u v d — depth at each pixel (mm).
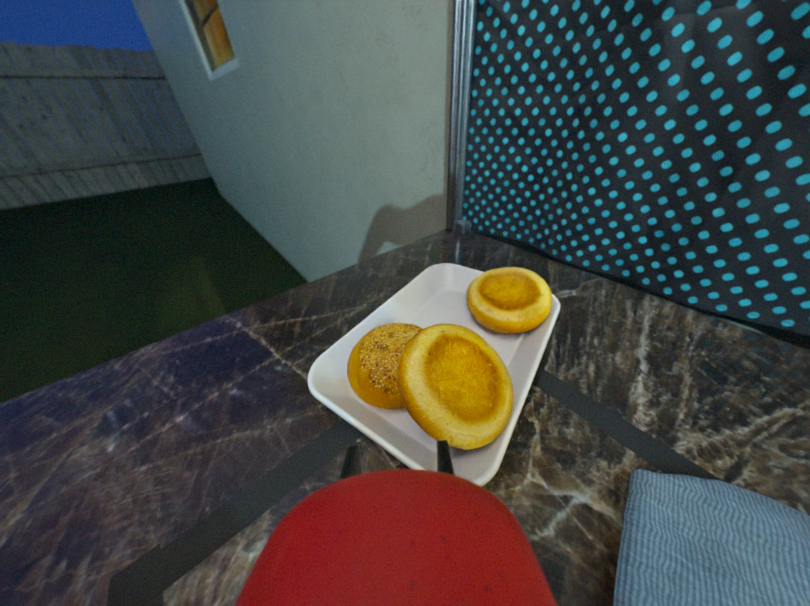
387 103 568
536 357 198
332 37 615
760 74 196
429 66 456
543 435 177
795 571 116
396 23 471
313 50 692
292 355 242
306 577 51
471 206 439
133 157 4440
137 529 145
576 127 297
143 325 1538
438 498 65
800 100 186
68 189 4182
